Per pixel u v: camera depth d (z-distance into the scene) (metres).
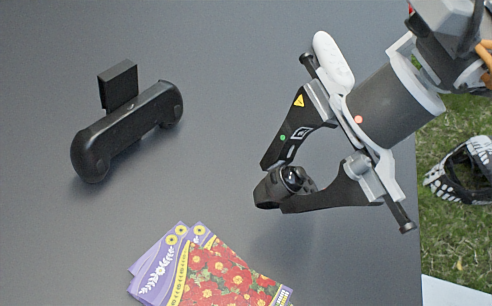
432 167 1.659
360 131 0.335
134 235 0.454
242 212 0.487
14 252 0.427
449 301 0.804
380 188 0.335
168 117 0.524
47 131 0.531
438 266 1.380
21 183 0.479
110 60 0.630
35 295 0.403
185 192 0.496
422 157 1.693
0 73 0.587
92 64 0.620
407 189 0.537
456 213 1.528
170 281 0.416
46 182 0.483
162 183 0.500
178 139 0.547
